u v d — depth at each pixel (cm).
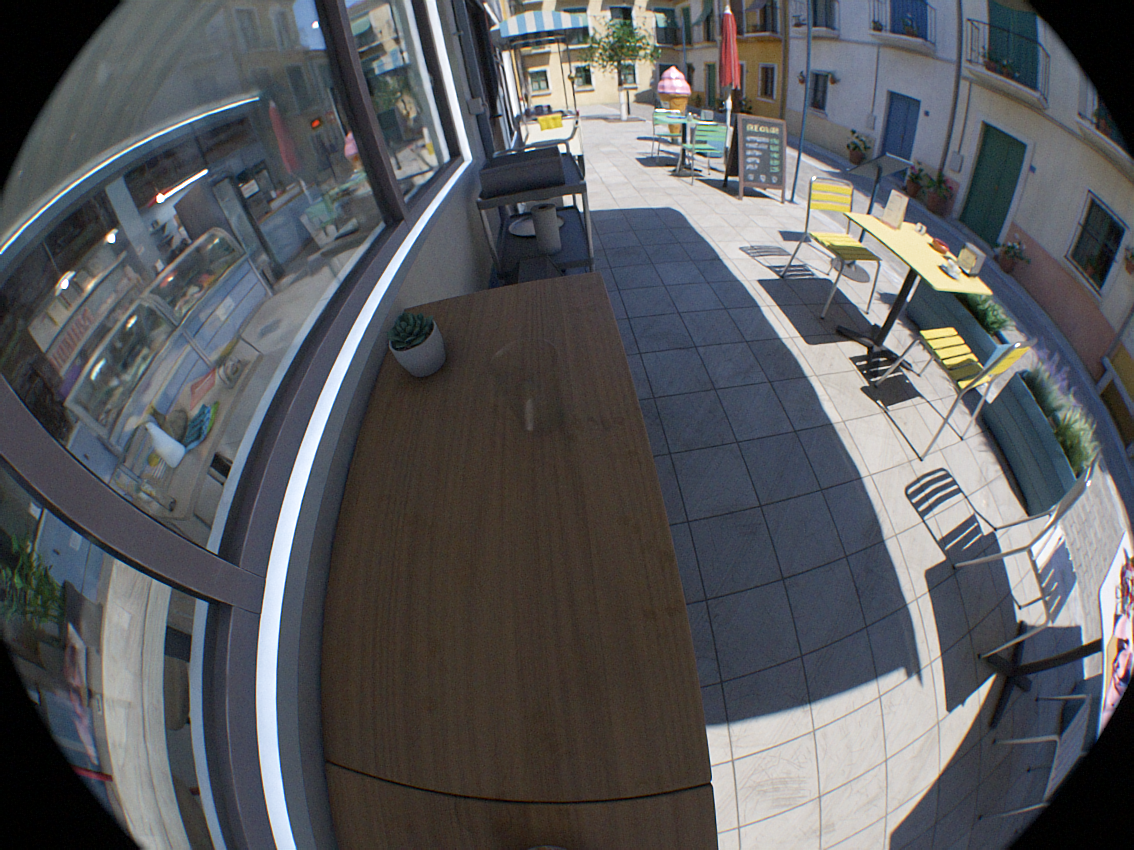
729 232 264.0
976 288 88.9
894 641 79.4
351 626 31.2
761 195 327.5
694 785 19.0
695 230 268.4
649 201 318.2
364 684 26.9
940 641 70.7
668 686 25.9
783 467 133.3
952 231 311.7
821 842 35.0
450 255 104.4
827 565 105.4
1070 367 122.1
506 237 178.7
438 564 35.7
